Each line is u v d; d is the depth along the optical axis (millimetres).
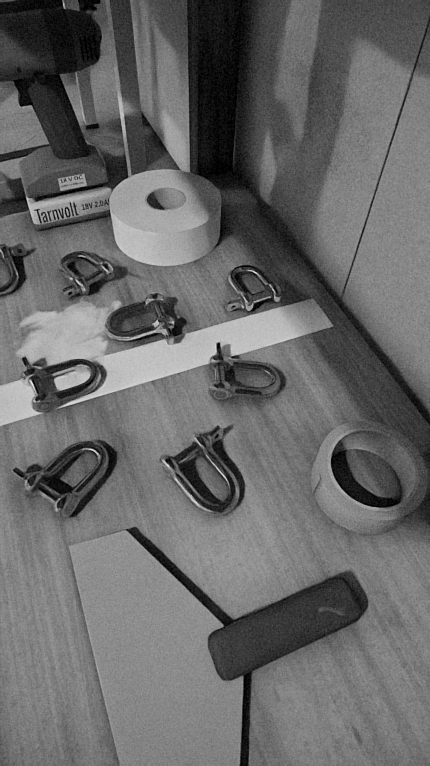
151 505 434
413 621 380
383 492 447
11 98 1339
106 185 667
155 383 516
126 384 513
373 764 324
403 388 544
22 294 592
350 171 518
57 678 351
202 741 322
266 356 542
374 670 359
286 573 401
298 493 445
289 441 477
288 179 650
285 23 547
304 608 367
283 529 424
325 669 359
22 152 1151
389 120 441
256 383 519
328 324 574
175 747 319
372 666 361
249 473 455
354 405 505
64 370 509
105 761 321
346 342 558
